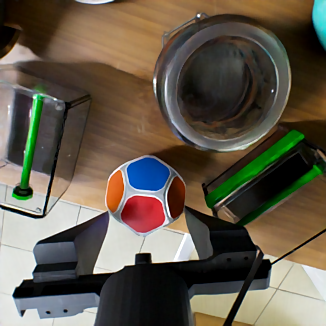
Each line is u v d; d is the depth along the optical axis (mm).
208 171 278
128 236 1211
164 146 267
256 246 177
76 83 243
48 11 221
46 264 173
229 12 222
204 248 192
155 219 219
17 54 233
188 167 276
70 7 220
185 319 129
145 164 230
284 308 1397
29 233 1202
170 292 137
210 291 166
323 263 327
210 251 174
